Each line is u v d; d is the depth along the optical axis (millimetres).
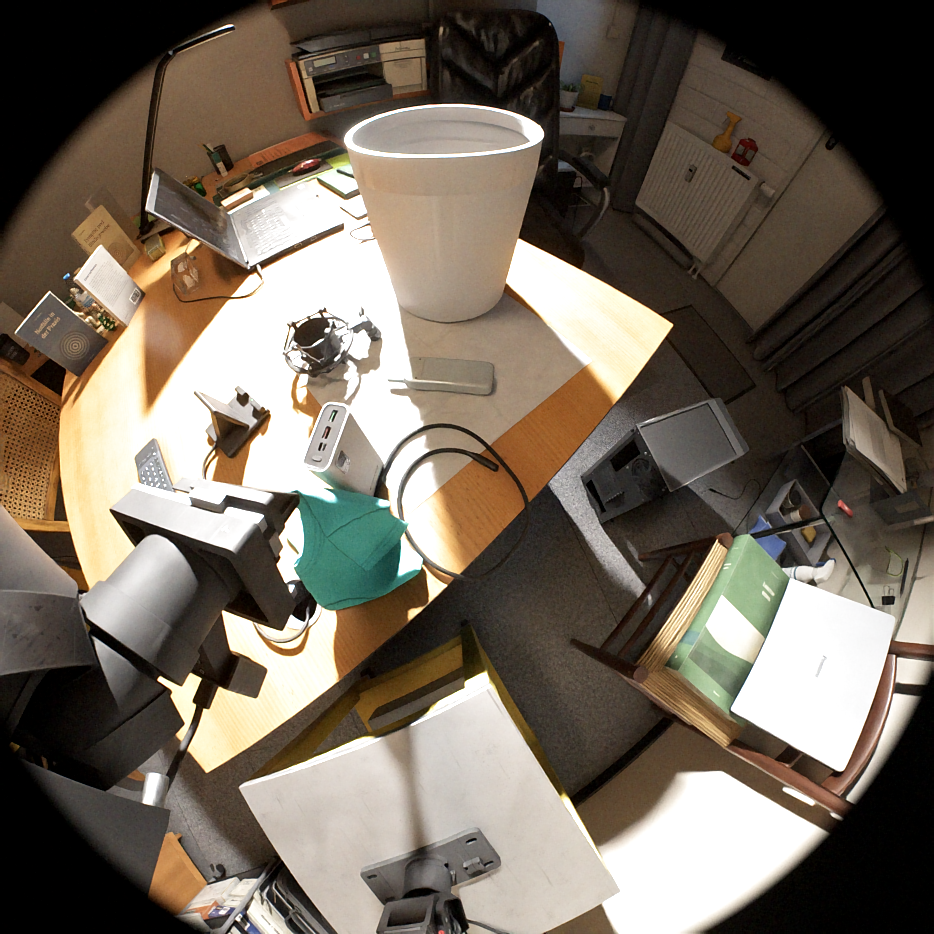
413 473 437
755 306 1386
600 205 892
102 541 407
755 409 1307
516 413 463
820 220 814
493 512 420
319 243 613
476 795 319
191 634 113
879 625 360
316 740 505
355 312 532
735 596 582
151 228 707
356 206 646
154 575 107
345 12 536
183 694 339
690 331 1449
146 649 90
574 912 244
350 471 334
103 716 67
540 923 240
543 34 567
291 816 302
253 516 134
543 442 449
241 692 157
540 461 440
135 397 499
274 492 199
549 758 894
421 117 330
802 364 1148
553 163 961
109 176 651
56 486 673
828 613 456
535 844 290
